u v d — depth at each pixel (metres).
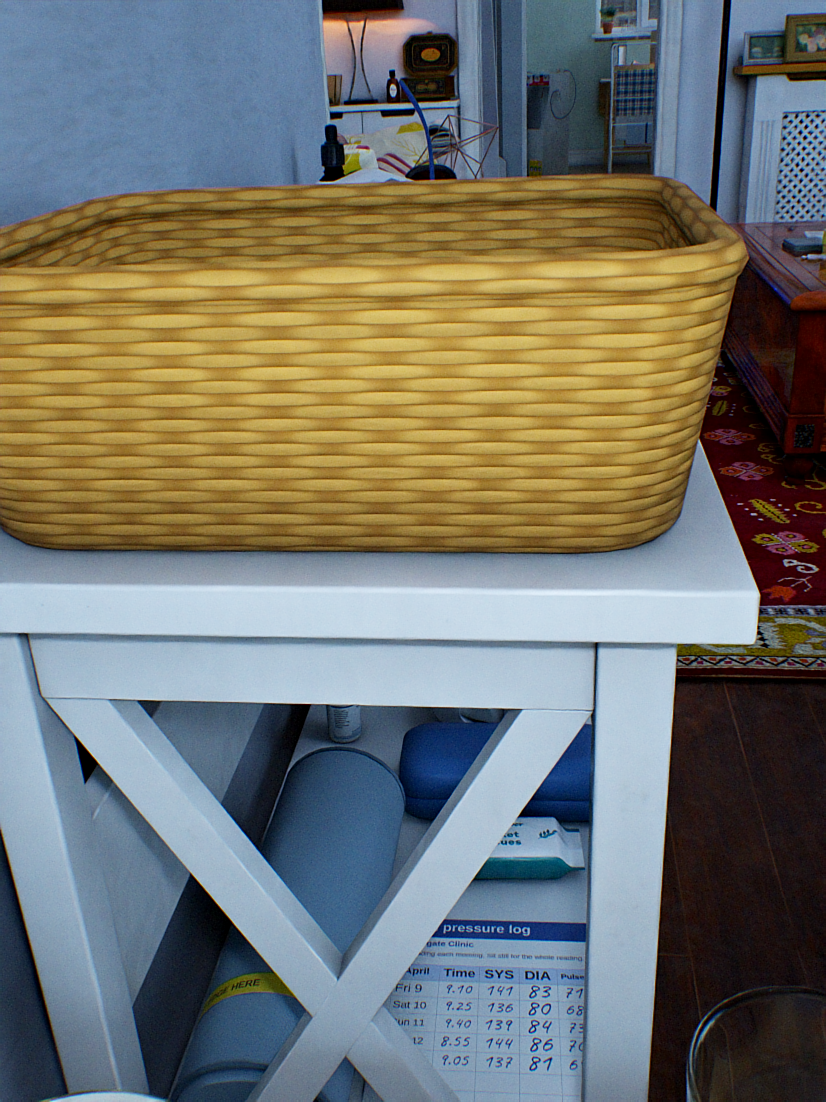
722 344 3.423
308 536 0.377
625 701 0.390
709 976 1.244
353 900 0.680
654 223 0.505
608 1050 0.464
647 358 0.330
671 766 1.610
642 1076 0.469
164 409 0.356
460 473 0.357
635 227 0.516
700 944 1.289
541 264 0.317
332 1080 0.574
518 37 6.567
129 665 0.415
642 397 0.337
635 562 0.367
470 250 0.535
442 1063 0.658
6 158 0.505
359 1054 0.493
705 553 0.371
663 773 0.401
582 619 0.353
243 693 0.415
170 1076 0.736
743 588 0.346
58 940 0.473
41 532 0.389
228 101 0.856
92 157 0.601
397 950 0.463
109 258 0.528
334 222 0.538
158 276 0.331
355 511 0.369
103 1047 0.499
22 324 0.345
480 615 0.357
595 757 0.403
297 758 0.956
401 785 0.816
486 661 0.397
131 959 0.544
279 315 0.334
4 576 0.379
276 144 1.008
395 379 0.342
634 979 0.446
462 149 4.069
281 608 0.364
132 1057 0.525
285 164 1.043
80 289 0.334
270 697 0.414
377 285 0.323
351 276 0.324
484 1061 0.658
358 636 0.366
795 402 2.479
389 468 0.359
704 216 0.381
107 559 0.388
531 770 0.416
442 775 0.844
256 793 0.953
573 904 0.777
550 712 0.404
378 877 0.720
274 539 0.379
